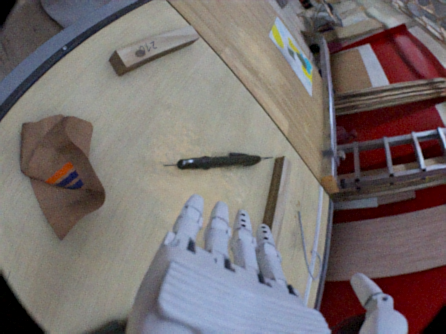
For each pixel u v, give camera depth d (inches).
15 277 5.56
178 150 15.38
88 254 9.15
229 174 18.43
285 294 3.79
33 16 28.17
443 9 84.70
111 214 10.84
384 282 58.87
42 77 9.13
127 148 12.63
